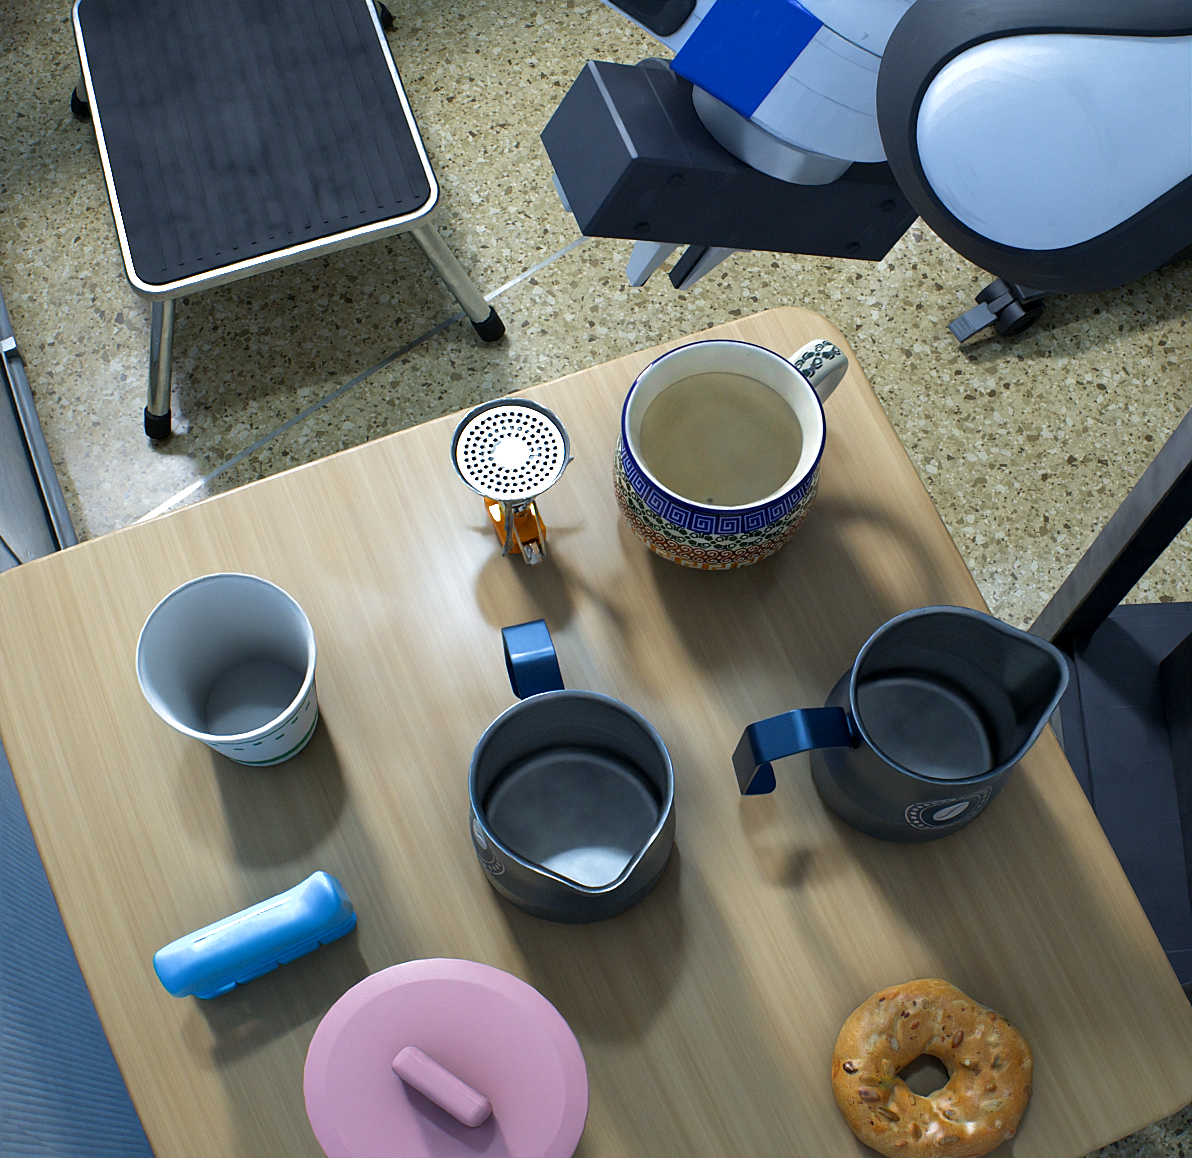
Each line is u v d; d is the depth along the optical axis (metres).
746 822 0.817
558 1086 0.600
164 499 1.649
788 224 0.665
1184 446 1.122
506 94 1.855
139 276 1.482
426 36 1.877
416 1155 0.585
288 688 0.816
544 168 1.823
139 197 1.512
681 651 0.845
